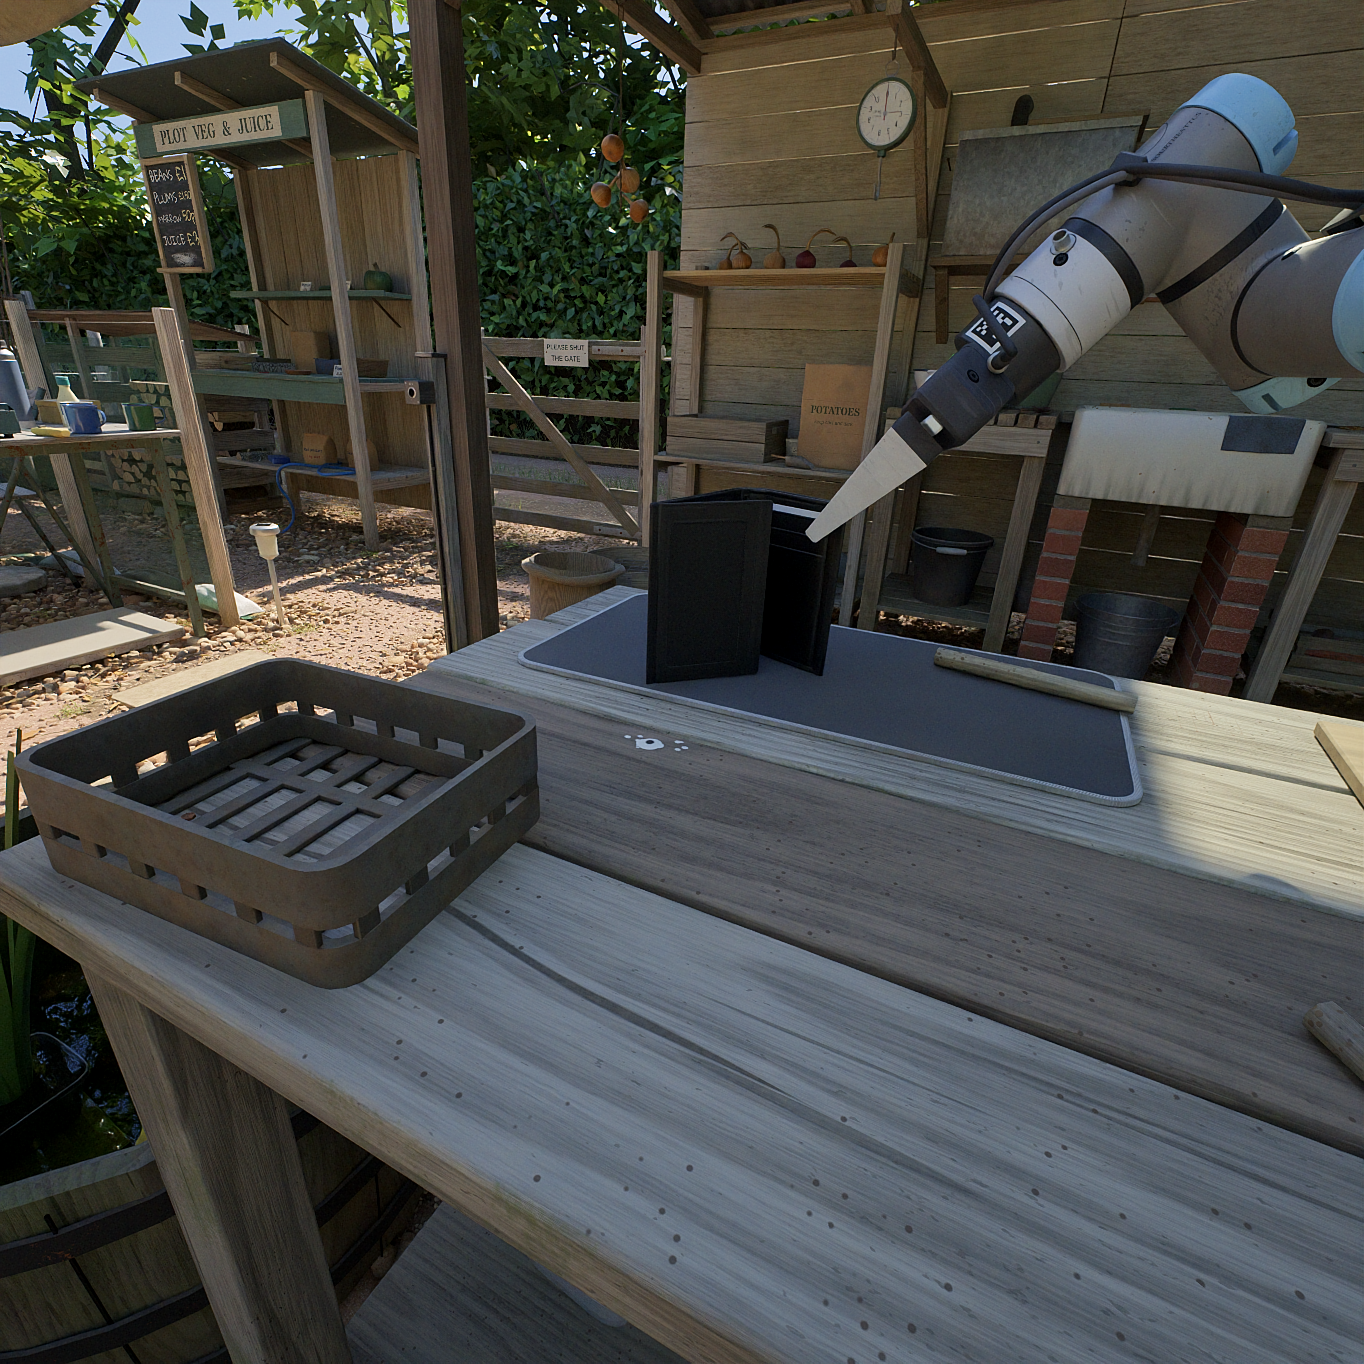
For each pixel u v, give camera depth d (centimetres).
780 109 272.7
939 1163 20.3
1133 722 47.4
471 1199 20.2
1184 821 36.8
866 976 26.5
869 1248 18.3
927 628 303.4
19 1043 71.4
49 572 327.5
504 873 31.1
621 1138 20.6
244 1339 43.0
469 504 216.7
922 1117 21.6
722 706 46.3
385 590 322.5
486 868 31.2
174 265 375.9
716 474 333.6
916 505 291.1
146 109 356.8
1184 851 34.4
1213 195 36.9
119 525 421.5
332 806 35.2
